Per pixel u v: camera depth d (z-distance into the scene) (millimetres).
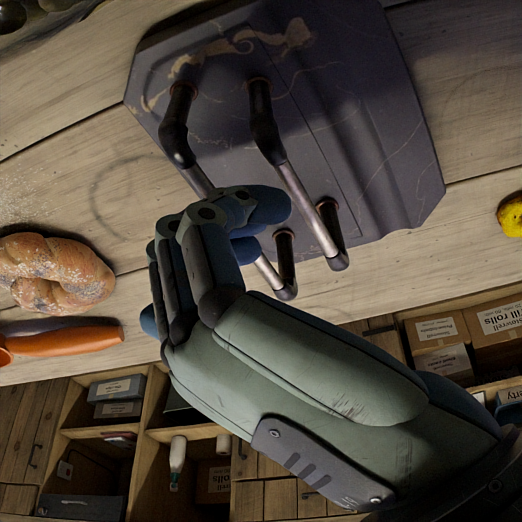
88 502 1595
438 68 201
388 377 96
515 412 1383
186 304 124
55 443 1931
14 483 1829
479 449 89
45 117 240
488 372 1676
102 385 2146
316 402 101
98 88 225
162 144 167
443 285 332
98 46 206
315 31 179
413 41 191
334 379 97
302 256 287
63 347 381
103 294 328
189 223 124
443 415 94
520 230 260
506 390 1276
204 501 1849
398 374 97
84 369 469
